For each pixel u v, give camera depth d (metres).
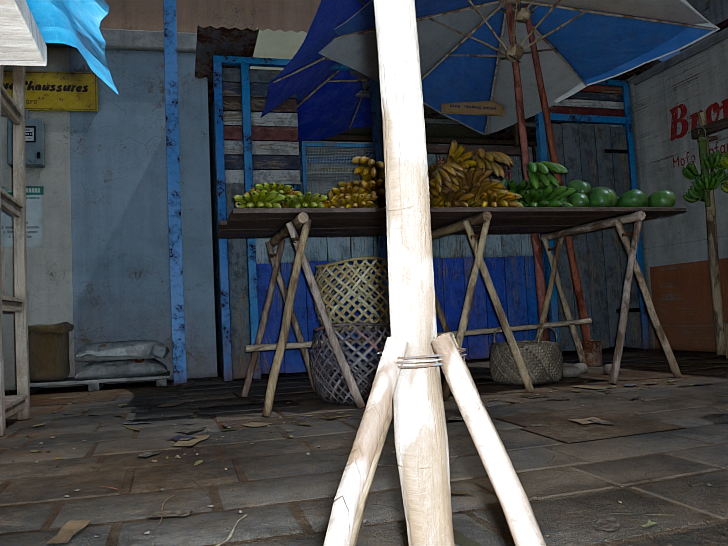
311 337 4.894
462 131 6.849
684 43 4.475
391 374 0.715
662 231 5.448
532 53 4.494
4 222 4.724
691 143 5.095
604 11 4.422
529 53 4.466
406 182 0.744
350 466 0.687
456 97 5.216
